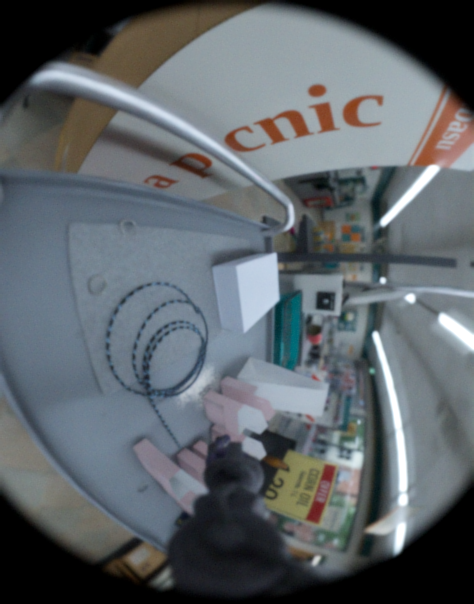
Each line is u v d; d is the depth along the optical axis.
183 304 0.260
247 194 2.032
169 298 0.238
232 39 0.074
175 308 0.248
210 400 0.304
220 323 0.339
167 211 0.223
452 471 0.805
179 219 0.242
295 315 0.975
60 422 0.121
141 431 0.205
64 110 0.448
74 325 0.143
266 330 0.536
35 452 0.466
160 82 0.121
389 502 1.748
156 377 0.228
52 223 0.116
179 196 0.211
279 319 0.725
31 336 0.108
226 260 0.340
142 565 0.504
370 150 0.243
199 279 0.284
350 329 7.880
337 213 7.874
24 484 0.334
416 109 0.105
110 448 0.164
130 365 0.193
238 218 0.339
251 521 0.059
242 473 0.121
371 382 6.502
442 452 1.189
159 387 0.233
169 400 0.248
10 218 0.083
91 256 0.150
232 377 0.397
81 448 0.134
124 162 0.283
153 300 0.217
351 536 1.546
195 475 0.242
